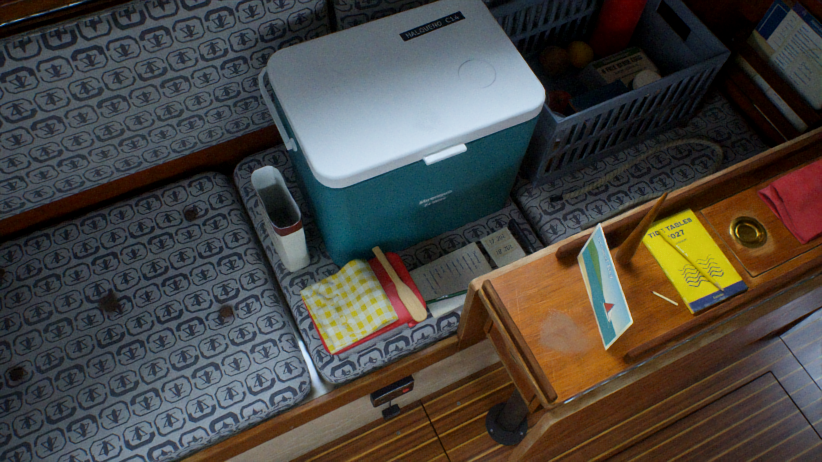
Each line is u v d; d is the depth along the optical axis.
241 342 1.221
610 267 0.906
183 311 1.246
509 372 1.074
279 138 1.473
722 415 1.614
